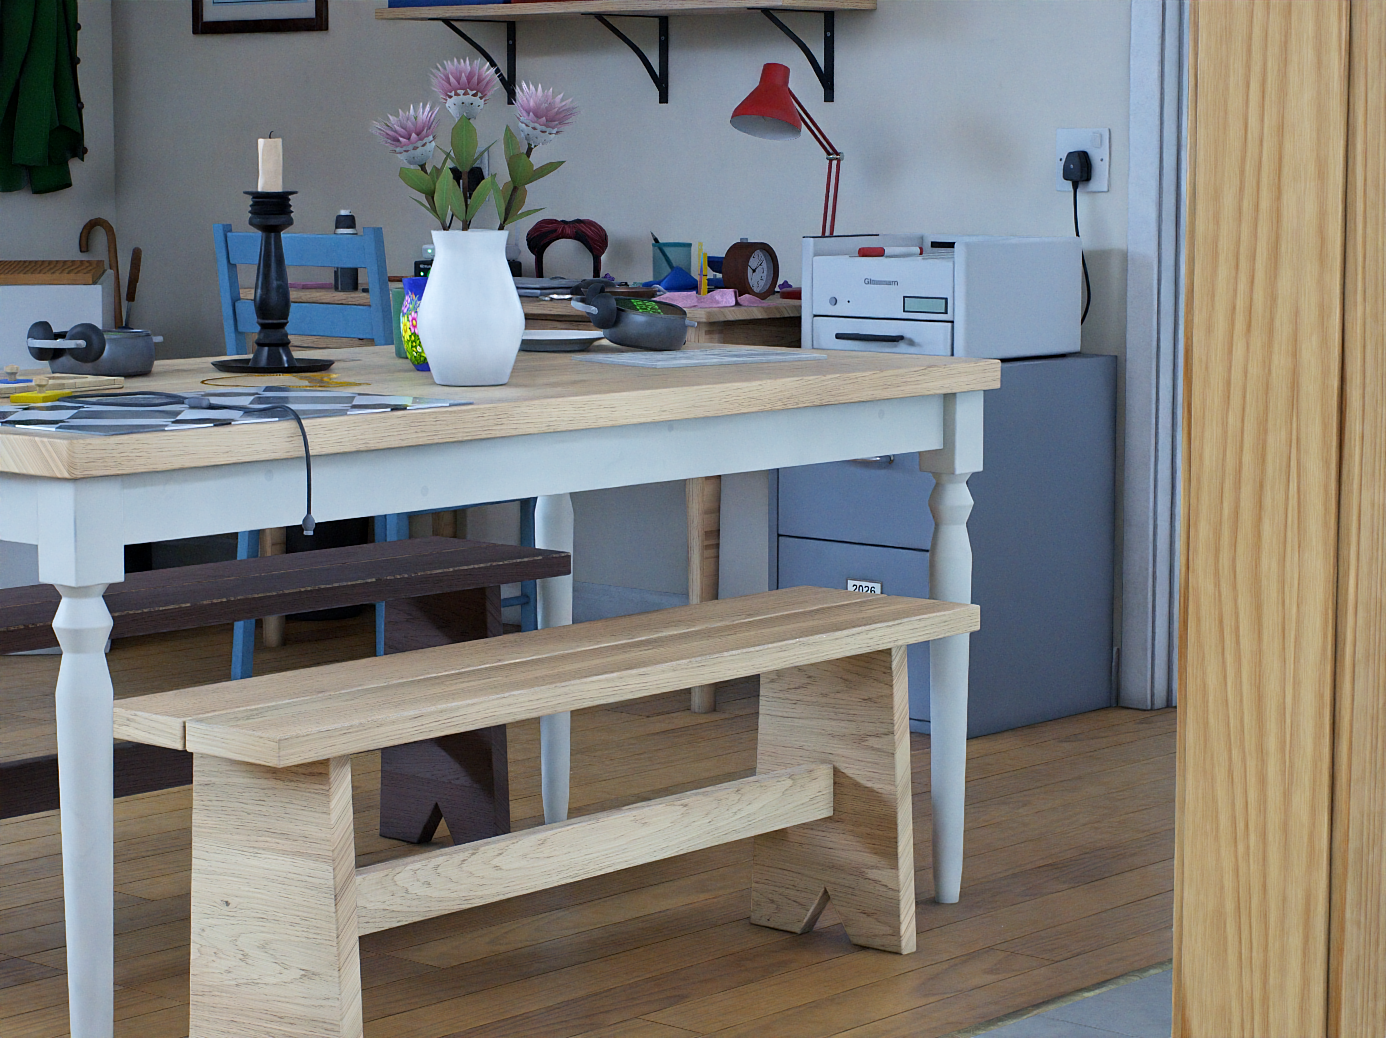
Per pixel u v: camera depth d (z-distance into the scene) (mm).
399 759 4991
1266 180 2420
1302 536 2426
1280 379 2427
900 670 4288
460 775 4902
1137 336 6066
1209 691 2492
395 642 4974
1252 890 2483
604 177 6933
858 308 5964
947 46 6311
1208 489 2477
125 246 8002
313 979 3567
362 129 7411
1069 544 6032
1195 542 2489
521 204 4067
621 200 6907
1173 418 6101
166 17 7824
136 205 7960
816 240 6030
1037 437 5929
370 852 4925
